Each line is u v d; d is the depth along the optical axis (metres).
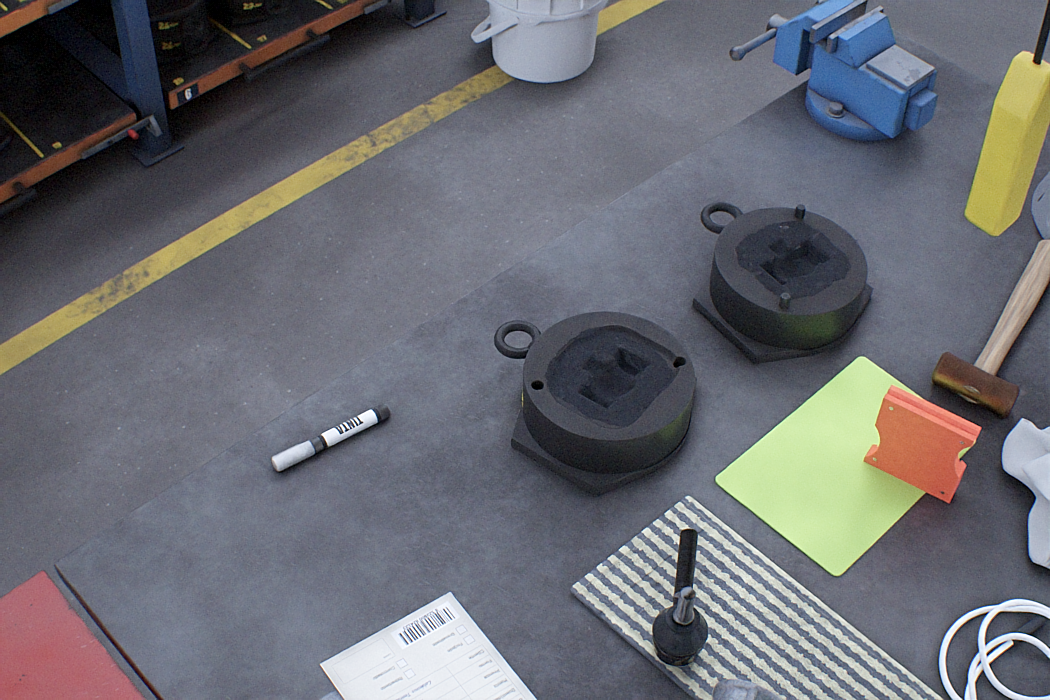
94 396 2.659
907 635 1.300
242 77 3.375
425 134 3.213
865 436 1.469
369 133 3.216
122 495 2.496
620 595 1.331
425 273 2.896
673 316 1.593
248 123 3.246
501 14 3.212
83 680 1.220
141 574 1.345
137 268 2.906
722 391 1.516
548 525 1.393
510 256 2.932
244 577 1.346
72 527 2.443
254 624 1.309
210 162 3.147
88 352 2.740
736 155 1.794
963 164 1.793
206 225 2.998
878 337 1.573
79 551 1.362
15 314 2.813
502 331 1.509
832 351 1.557
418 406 1.499
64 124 3.000
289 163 3.142
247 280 2.881
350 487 1.424
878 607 1.323
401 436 1.471
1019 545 1.370
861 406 1.498
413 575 1.351
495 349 1.556
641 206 1.722
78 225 3.003
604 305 1.604
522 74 3.346
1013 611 1.311
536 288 1.622
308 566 1.356
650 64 3.413
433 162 3.143
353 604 1.327
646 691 1.263
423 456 1.453
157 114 3.080
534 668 1.280
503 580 1.348
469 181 3.098
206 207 3.040
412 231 2.984
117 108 3.036
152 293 2.855
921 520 1.395
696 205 1.725
